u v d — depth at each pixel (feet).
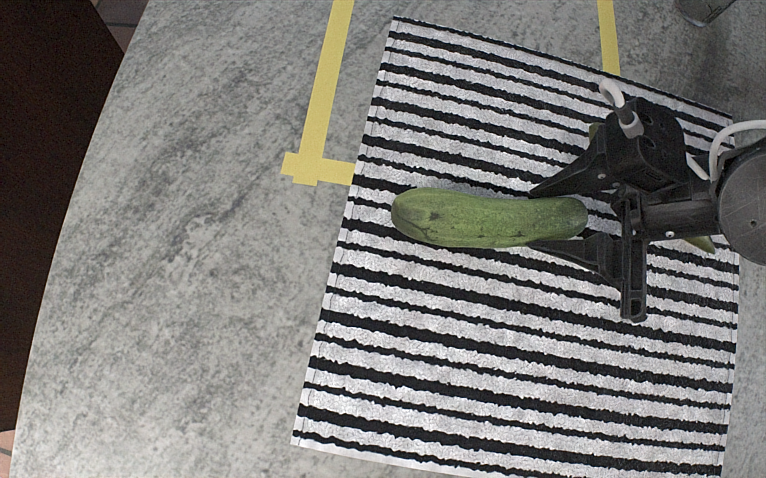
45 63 2.097
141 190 1.330
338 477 1.164
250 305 1.268
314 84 1.456
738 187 0.708
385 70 1.471
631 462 1.200
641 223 0.982
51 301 1.223
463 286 1.307
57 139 2.346
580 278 1.336
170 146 1.372
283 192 1.358
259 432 1.181
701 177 0.912
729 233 0.733
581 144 1.453
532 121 1.461
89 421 1.147
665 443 1.219
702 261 1.379
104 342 1.208
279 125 1.412
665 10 1.674
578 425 1.223
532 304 1.306
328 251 1.322
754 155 0.680
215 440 1.165
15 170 2.040
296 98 1.440
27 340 2.302
